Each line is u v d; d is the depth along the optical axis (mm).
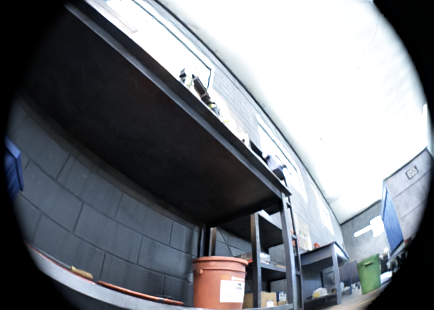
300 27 3631
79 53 581
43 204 618
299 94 4892
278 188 1141
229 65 4417
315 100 4987
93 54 596
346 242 9481
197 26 3747
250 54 4209
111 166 1061
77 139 919
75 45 550
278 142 4968
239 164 1006
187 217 1369
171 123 843
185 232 1318
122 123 844
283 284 1969
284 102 5077
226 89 3562
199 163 1010
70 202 764
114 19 1722
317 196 6700
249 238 1837
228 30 3829
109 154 992
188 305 973
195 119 763
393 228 2588
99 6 1555
